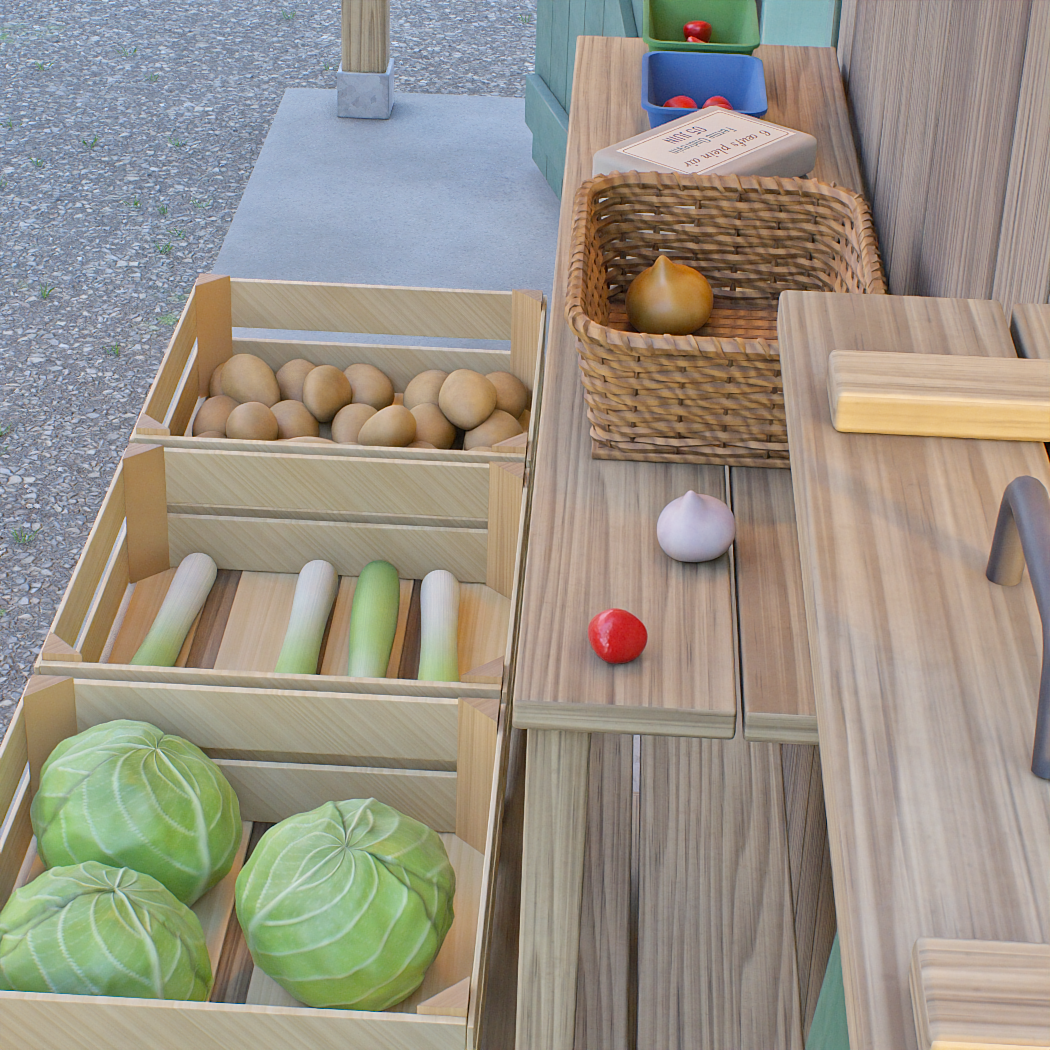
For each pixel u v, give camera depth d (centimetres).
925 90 165.5
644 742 192.0
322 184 455.1
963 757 68.9
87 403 373.2
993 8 137.1
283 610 206.6
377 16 477.3
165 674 176.4
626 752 190.8
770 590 139.3
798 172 185.7
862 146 204.9
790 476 151.6
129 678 176.8
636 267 172.3
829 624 75.0
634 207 170.8
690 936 171.0
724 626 135.7
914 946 59.2
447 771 179.4
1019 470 84.4
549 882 135.8
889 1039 58.3
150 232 433.3
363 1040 144.8
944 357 88.5
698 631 135.1
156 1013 144.6
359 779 177.5
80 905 151.2
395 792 177.9
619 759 190.0
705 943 170.4
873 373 87.1
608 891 175.4
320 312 239.3
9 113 484.6
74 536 337.2
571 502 147.7
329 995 157.4
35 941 149.9
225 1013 144.4
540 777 132.2
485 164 466.7
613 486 149.7
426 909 157.9
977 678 72.6
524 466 206.0
